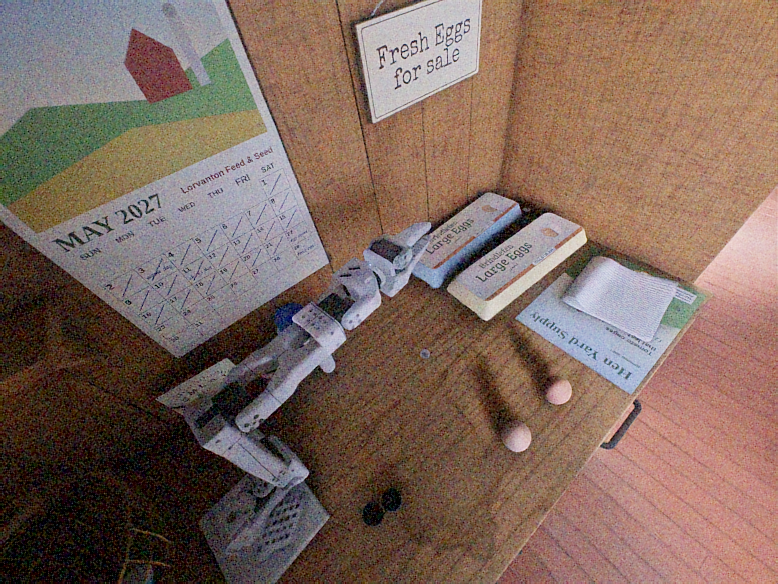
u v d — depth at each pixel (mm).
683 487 1094
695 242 555
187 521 464
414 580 385
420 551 402
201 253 422
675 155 509
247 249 460
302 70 391
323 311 338
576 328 567
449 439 482
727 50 408
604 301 586
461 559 391
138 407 497
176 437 552
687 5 413
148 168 339
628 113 526
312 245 529
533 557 1038
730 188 480
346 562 406
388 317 652
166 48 301
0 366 282
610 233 664
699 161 490
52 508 491
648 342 529
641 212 596
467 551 395
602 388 496
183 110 333
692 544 999
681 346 1414
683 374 1335
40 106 271
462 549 397
